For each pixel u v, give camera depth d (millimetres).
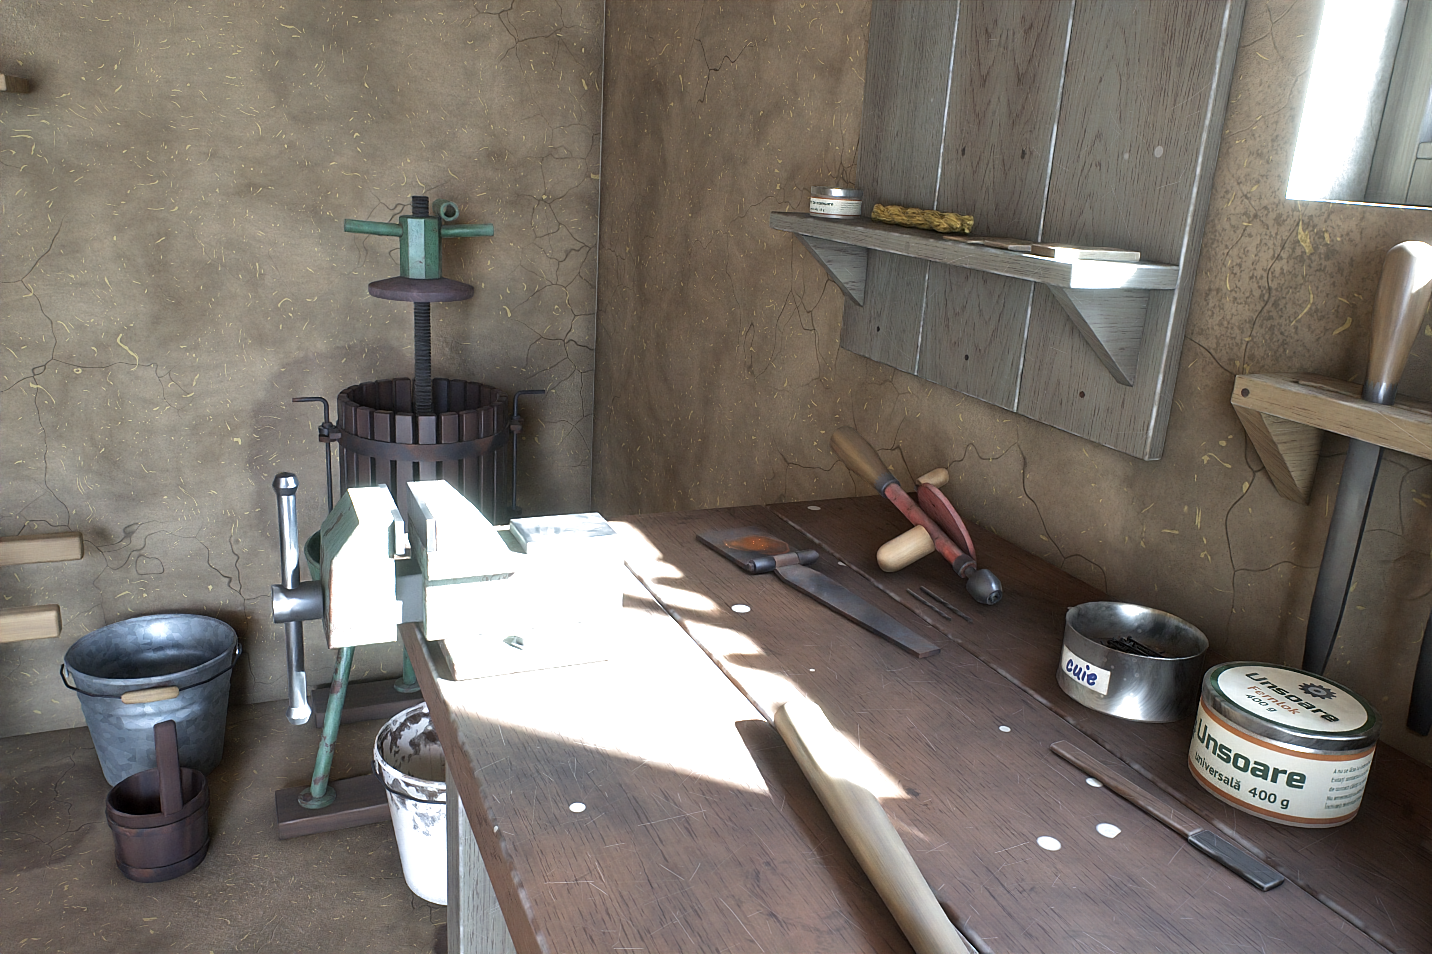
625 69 2149
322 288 2171
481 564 777
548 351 2397
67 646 2170
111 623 2191
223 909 1737
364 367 2248
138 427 2107
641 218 2119
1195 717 783
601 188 2330
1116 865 609
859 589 975
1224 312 895
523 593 809
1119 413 980
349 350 2226
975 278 1155
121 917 1706
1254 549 883
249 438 2196
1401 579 773
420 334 1925
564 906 549
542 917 540
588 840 601
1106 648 768
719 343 1823
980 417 1195
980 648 872
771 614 910
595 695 759
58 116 1914
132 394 2087
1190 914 573
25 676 2154
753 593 951
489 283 2302
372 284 1878
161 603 2218
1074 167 1012
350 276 2186
